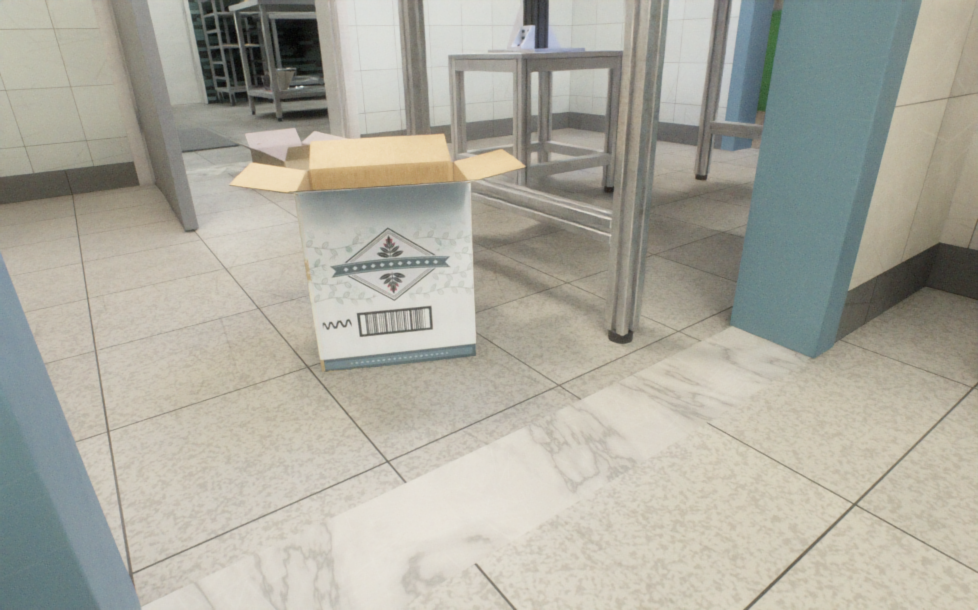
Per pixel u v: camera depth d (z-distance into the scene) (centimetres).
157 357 100.4
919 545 58.9
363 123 283.9
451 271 91.3
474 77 312.0
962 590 53.9
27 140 209.8
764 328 100.7
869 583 55.0
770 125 90.6
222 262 145.4
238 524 64.2
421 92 136.7
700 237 154.8
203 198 210.8
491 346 101.5
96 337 108.1
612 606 53.7
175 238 165.6
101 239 166.6
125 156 229.6
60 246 161.4
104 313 118.2
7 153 207.6
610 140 195.9
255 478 71.2
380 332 93.3
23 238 169.6
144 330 110.4
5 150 207.0
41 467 32.3
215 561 59.5
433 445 76.6
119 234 170.9
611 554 59.3
